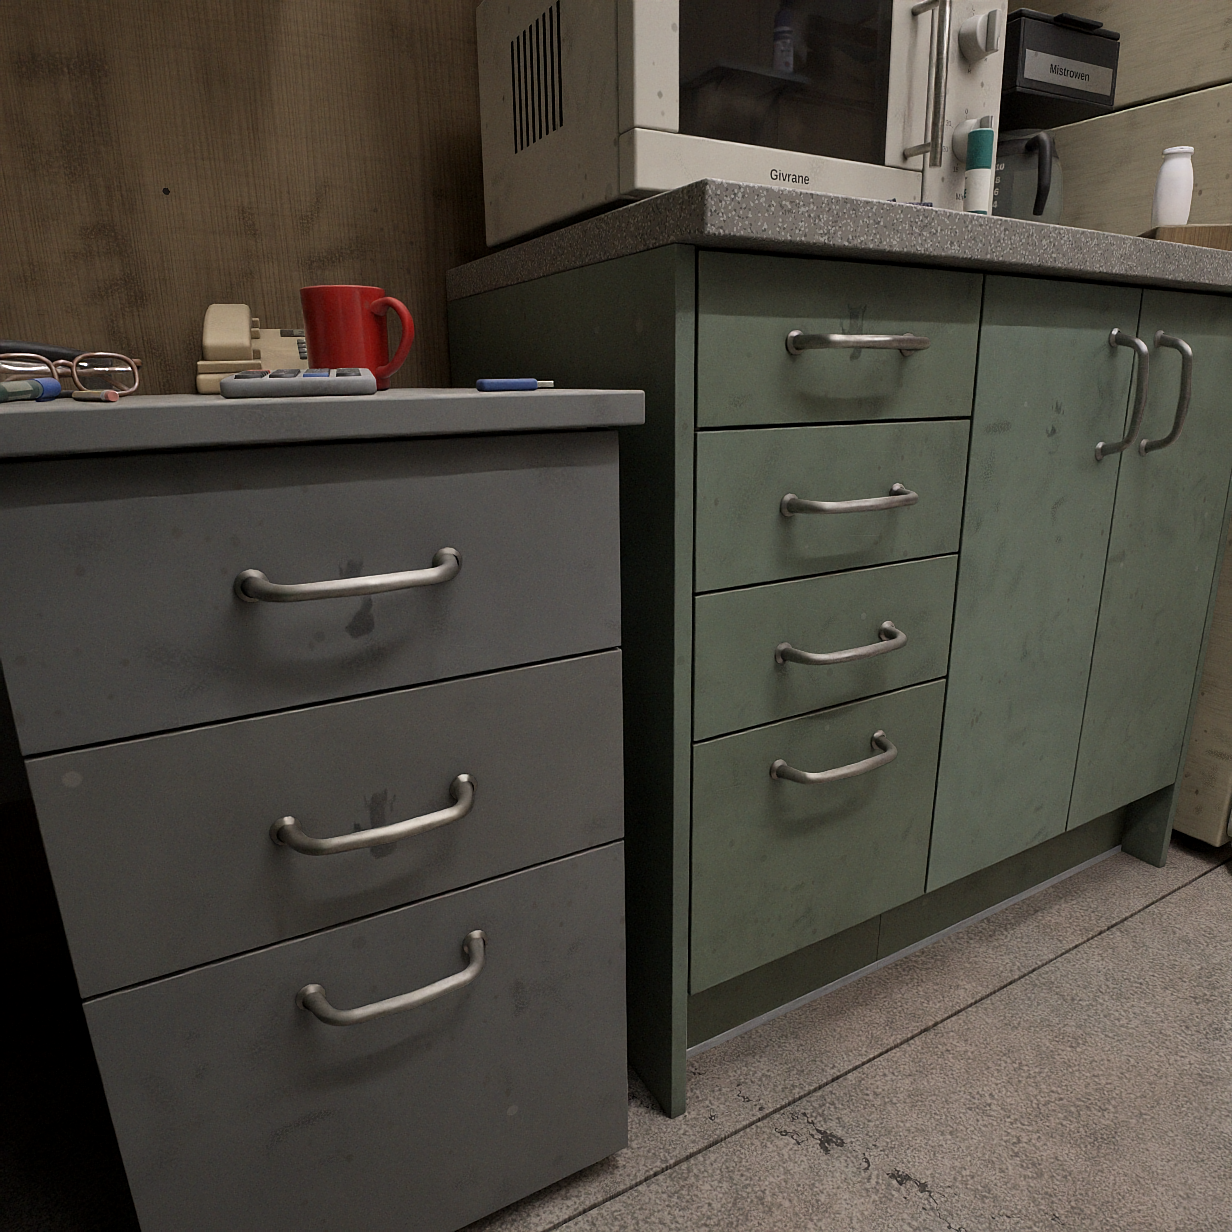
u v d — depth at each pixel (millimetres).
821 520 792
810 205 656
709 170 737
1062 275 873
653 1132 873
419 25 1036
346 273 1064
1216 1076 921
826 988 1067
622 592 810
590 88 745
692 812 799
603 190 752
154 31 906
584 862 710
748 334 703
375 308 788
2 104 857
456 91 1076
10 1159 837
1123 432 1003
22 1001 1062
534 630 635
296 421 501
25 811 1024
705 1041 979
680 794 785
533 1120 751
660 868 824
